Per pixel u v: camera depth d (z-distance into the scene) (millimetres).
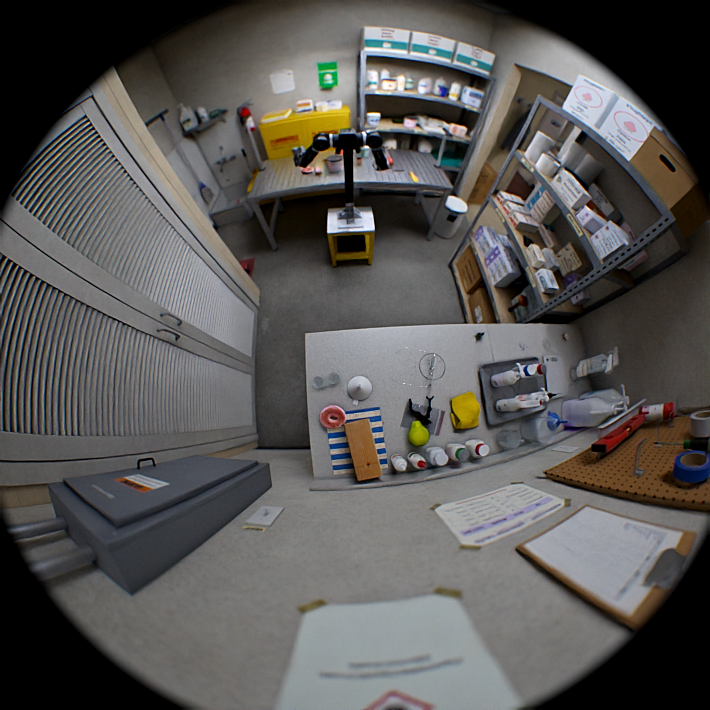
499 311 1317
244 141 1410
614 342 674
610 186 356
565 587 89
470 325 892
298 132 1249
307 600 184
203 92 571
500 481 529
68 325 254
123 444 447
